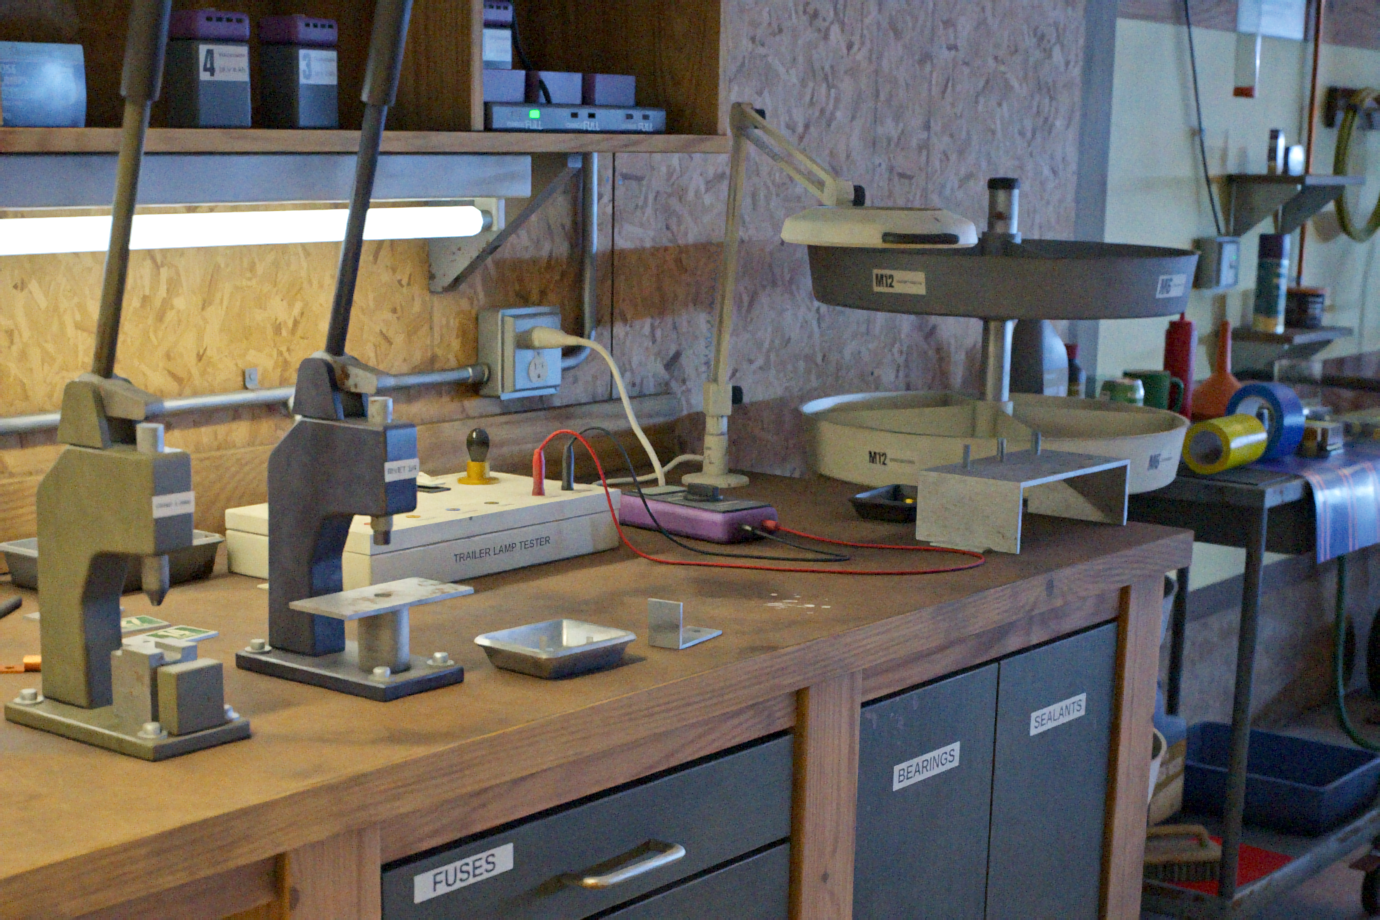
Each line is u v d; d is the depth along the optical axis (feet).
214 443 7.626
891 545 7.692
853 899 6.815
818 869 6.571
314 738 5.143
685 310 9.561
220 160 6.530
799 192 10.075
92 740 5.041
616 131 7.783
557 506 7.248
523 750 5.314
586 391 9.136
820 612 6.591
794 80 9.903
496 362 8.526
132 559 6.676
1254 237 15.252
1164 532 8.053
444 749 5.092
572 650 5.711
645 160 9.181
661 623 6.092
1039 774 7.659
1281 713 17.078
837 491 8.839
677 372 9.590
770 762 6.320
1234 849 10.675
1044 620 7.498
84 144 5.887
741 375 9.960
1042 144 11.737
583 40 8.351
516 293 8.702
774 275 10.030
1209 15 14.138
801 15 9.863
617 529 7.289
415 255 8.232
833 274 9.158
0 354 6.883
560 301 8.915
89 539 5.049
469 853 5.358
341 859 4.976
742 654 6.043
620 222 9.122
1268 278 14.789
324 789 4.809
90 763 4.911
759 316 9.992
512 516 7.082
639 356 9.367
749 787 6.258
